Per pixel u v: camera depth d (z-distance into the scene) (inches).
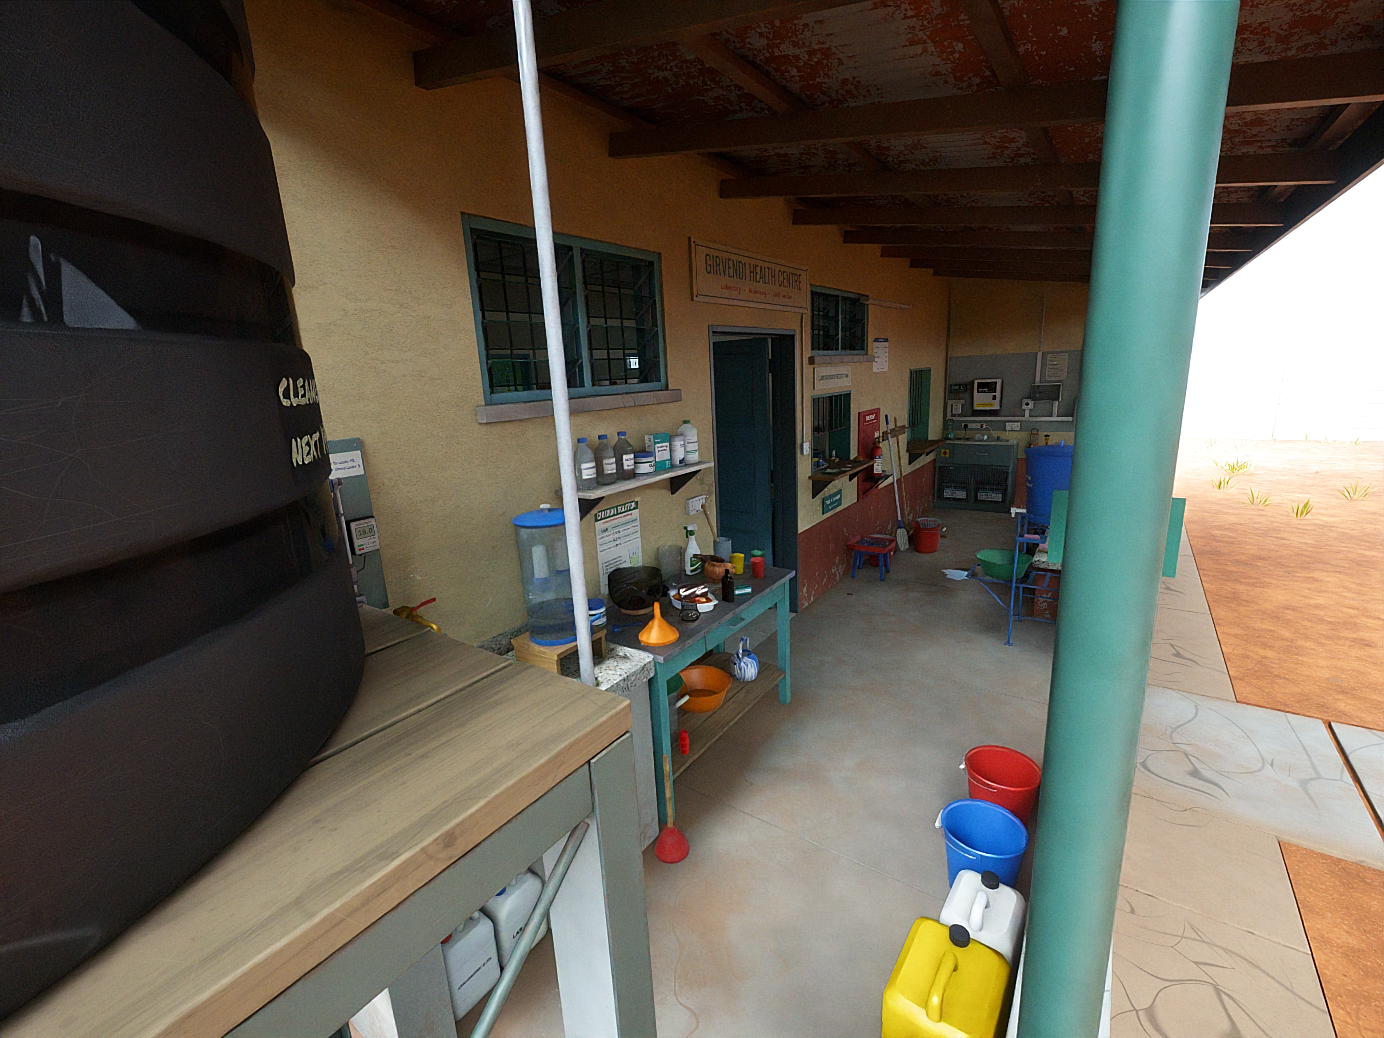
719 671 123.23
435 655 25.34
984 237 160.13
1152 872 84.91
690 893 85.29
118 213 12.70
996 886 68.65
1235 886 82.04
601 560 108.14
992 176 98.69
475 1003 71.19
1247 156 81.45
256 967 12.12
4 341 10.65
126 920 12.58
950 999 54.60
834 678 141.74
